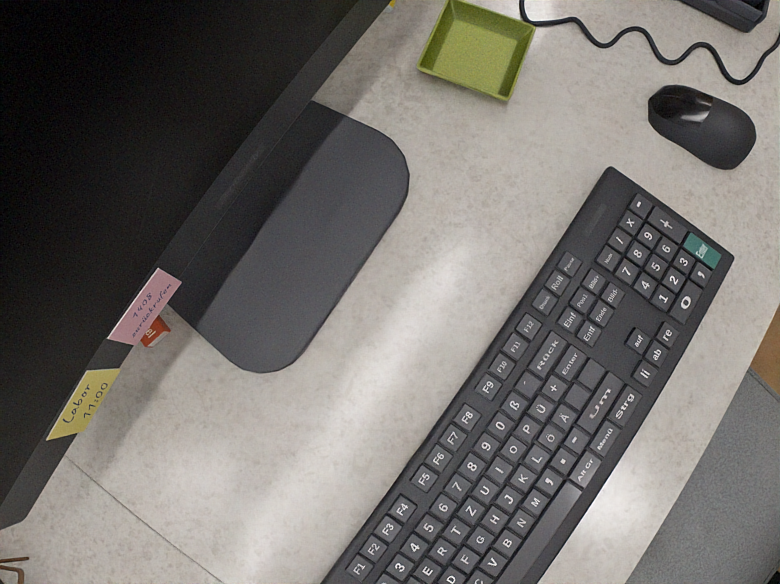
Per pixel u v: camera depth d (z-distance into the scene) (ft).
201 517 1.246
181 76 0.660
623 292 1.278
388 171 1.341
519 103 1.420
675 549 2.091
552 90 1.428
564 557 1.239
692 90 1.342
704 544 2.085
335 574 1.184
